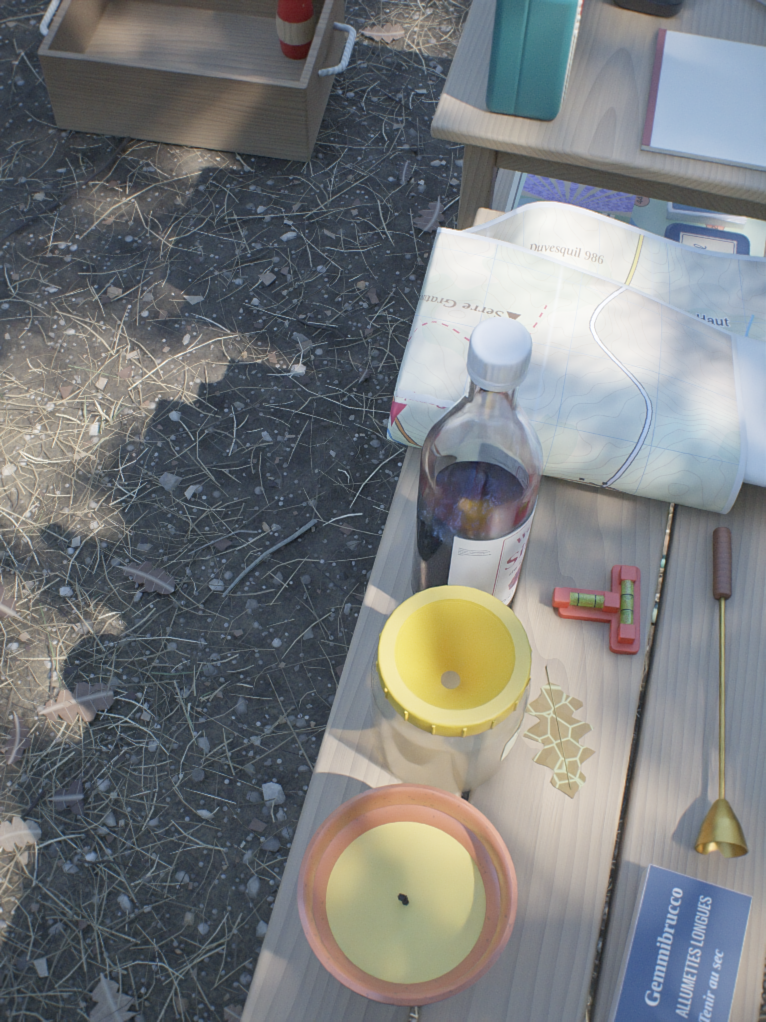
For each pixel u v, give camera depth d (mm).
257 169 1677
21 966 1160
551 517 889
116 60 1588
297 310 1558
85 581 1367
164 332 1537
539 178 1397
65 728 1282
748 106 1024
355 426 1471
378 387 1500
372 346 1528
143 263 1592
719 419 873
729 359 931
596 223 957
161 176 1670
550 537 881
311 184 1665
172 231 1620
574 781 791
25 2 1847
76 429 1465
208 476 1433
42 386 1495
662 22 1084
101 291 1561
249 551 1386
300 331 1541
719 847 771
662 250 983
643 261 968
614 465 860
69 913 1188
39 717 1283
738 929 726
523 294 910
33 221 1626
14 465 1440
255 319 1550
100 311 1552
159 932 1178
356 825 707
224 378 1503
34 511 1410
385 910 694
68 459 1444
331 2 1650
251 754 1267
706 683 827
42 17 1830
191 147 1698
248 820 1237
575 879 761
